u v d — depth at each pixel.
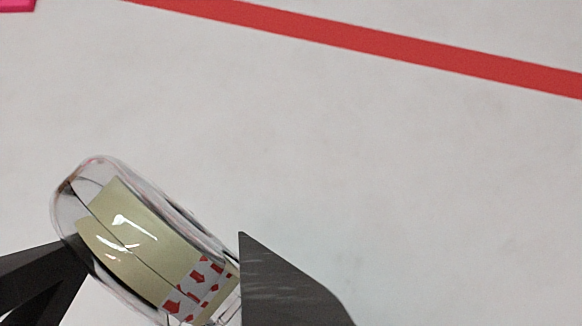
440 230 0.397
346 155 0.423
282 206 0.403
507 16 0.493
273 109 0.441
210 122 0.435
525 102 0.450
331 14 0.489
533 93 0.454
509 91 0.455
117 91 0.446
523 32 0.485
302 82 0.454
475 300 0.374
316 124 0.436
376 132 0.434
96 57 0.462
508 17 0.492
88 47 0.466
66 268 0.127
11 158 0.416
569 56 0.473
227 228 0.394
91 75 0.453
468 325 0.366
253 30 0.479
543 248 0.392
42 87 0.446
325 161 0.421
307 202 0.404
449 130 0.436
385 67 0.463
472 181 0.415
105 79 0.451
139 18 0.482
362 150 0.426
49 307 0.120
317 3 0.495
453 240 0.393
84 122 0.432
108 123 0.432
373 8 0.494
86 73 0.454
